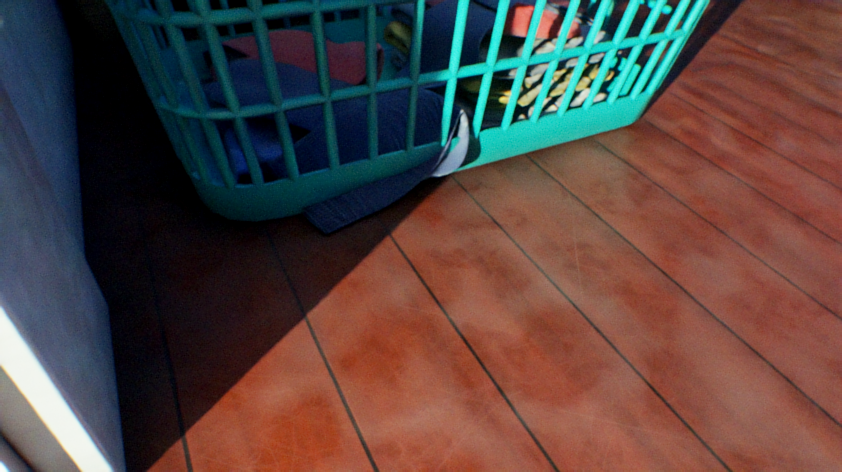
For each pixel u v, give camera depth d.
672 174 0.493
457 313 0.351
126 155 0.473
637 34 0.783
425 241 0.404
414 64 0.364
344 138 0.427
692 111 0.597
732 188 0.481
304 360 0.317
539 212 0.438
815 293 0.381
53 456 0.218
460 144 0.441
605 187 0.471
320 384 0.305
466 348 0.330
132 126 0.511
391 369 0.315
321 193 0.410
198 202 0.427
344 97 0.354
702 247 0.415
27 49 0.377
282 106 0.337
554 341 0.337
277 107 0.335
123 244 0.385
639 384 0.315
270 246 0.391
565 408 0.301
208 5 0.276
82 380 0.230
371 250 0.393
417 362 0.320
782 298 0.376
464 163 0.467
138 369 0.306
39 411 0.201
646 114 0.584
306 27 0.623
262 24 0.293
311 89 0.470
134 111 0.534
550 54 0.422
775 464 0.280
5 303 0.170
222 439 0.277
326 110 0.356
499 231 0.417
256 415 0.288
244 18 0.285
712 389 0.315
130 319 0.334
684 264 0.399
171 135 0.360
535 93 0.515
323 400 0.297
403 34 0.581
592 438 0.287
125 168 0.458
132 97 0.556
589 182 0.476
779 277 0.393
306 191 0.401
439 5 0.551
